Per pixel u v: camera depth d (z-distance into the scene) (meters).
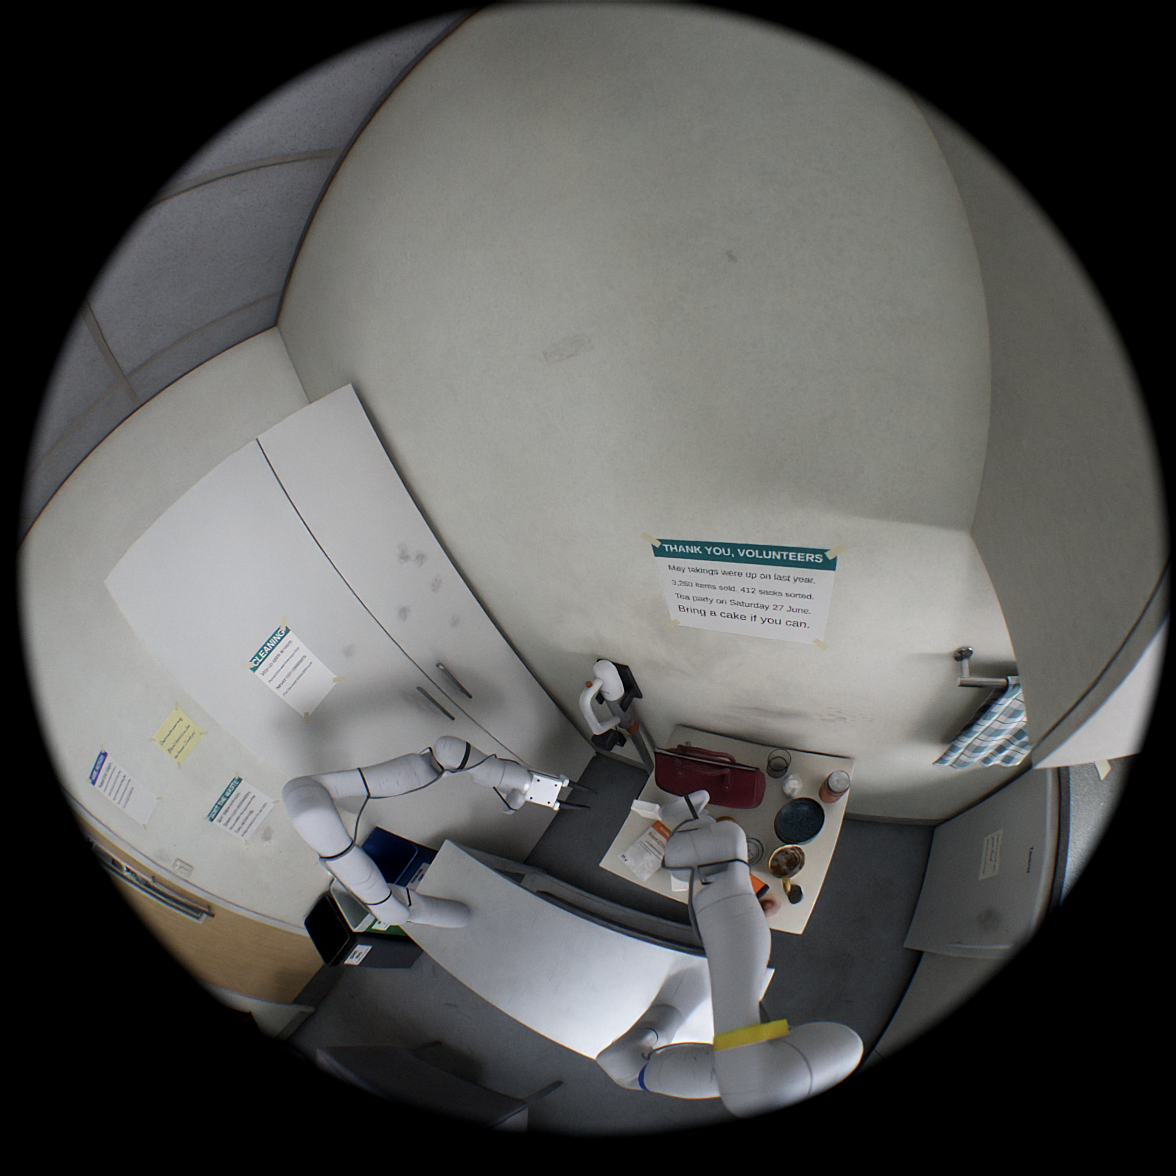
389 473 0.799
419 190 0.276
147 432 0.384
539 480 0.610
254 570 0.525
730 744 0.862
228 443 0.672
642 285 0.309
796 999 0.377
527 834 1.269
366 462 0.741
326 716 0.660
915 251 0.128
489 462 0.643
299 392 0.859
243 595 0.502
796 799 0.606
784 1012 0.344
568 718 1.543
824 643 0.512
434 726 0.936
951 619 0.336
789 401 0.322
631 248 0.279
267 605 0.553
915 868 0.590
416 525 0.882
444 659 0.973
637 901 1.008
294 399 0.850
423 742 0.899
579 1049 0.219
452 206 0.293
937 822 0.655
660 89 0.102
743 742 0.850
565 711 1.482
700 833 0.329
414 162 0.232
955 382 0.187
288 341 0.723
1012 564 0.163
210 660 0.421
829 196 0.139
